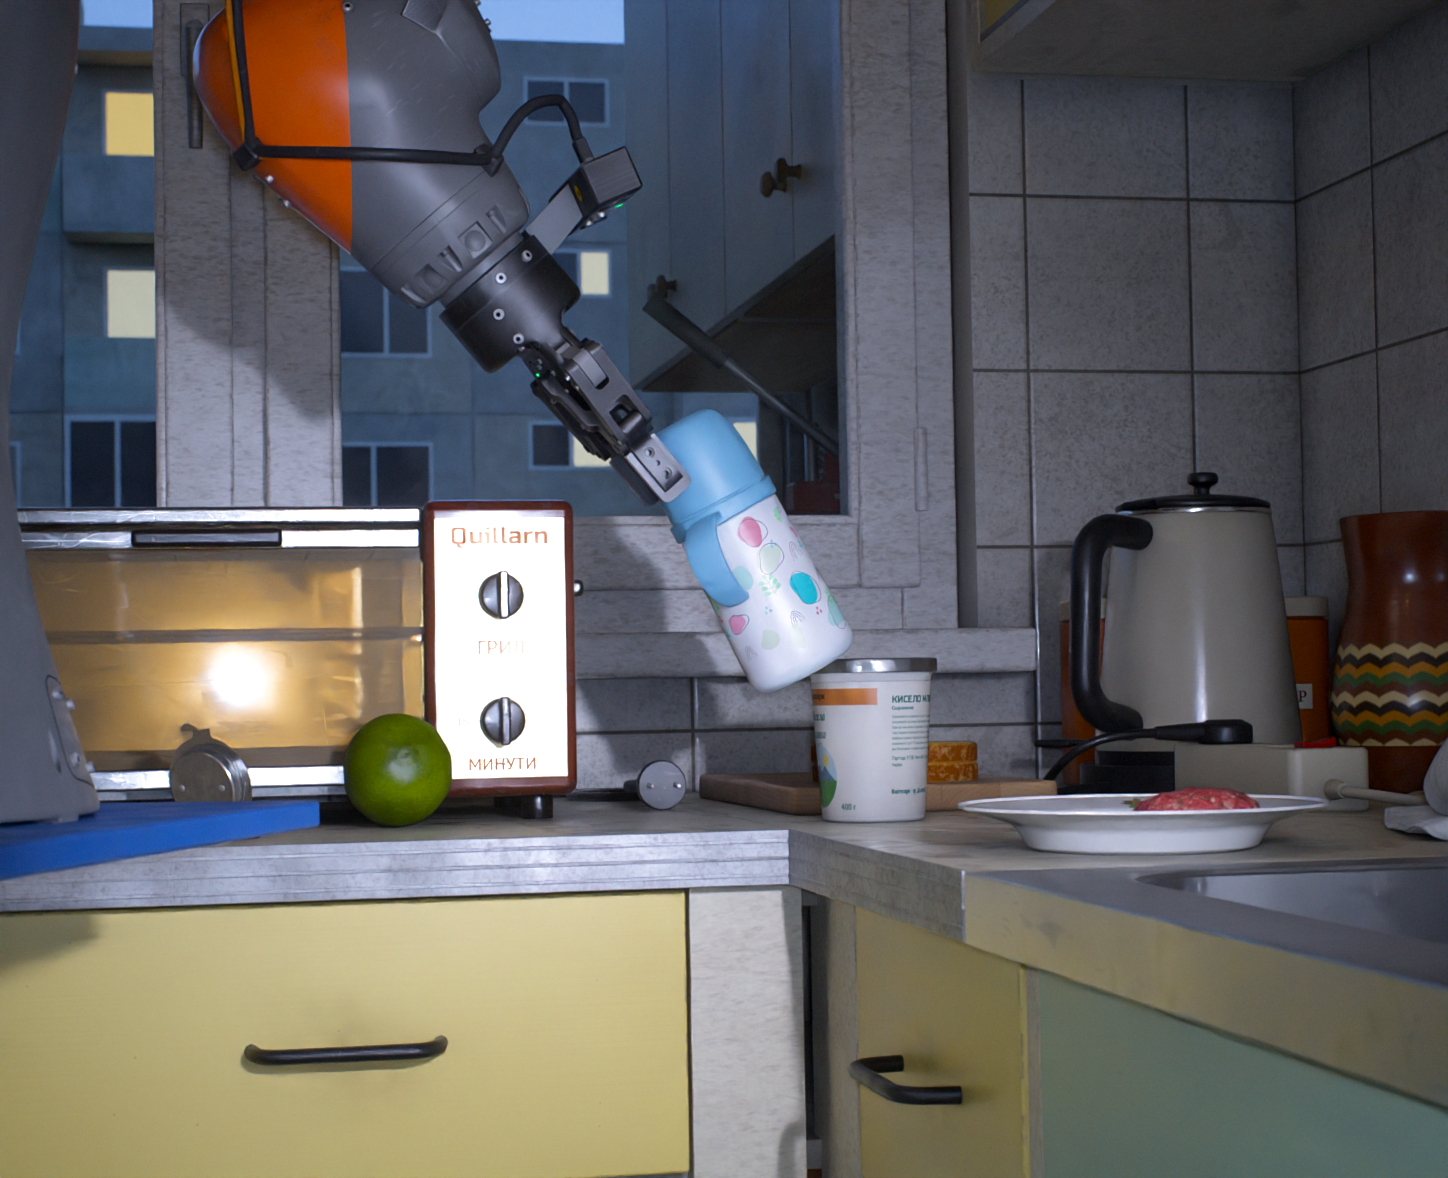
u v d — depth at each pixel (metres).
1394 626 1.780
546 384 1.468
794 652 1.481
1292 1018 0.786
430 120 1.418
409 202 1.419
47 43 1.002
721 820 1.612
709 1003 1.500
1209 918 0.894
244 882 1.424
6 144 0.986
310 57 1.394
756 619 1.483
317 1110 1.451
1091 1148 1.056
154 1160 1.432
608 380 1.433
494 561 1.655
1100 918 0.958
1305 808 1.212
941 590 2.169
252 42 1.398
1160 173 2.170
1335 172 2.114
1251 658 1.838
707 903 1.502
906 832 1.446
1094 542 1.821
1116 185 2.162
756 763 2.079
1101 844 1.222
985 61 2.083
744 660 1.500
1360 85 2.066
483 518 1.655
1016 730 2.126
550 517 1.664
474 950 1.472
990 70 2.114
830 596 1.505
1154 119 2.171
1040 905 1.028
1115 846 1.220
